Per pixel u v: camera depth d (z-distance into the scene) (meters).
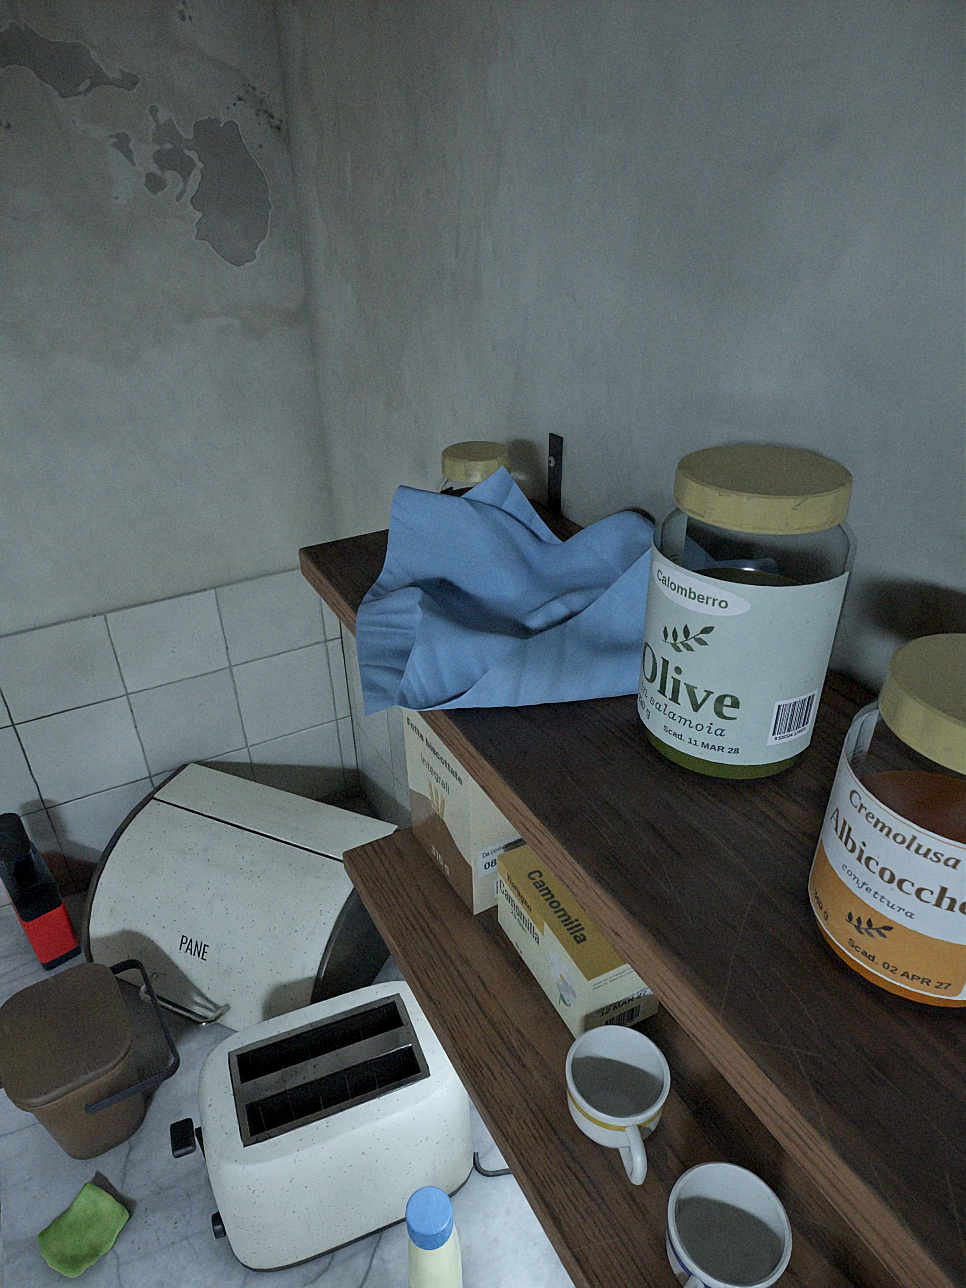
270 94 0.927
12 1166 0.904
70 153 0.864
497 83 0.562
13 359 0.925
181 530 1.104
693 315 0.457
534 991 0.611
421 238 0.722
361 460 1.018
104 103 0.858
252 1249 0.780
